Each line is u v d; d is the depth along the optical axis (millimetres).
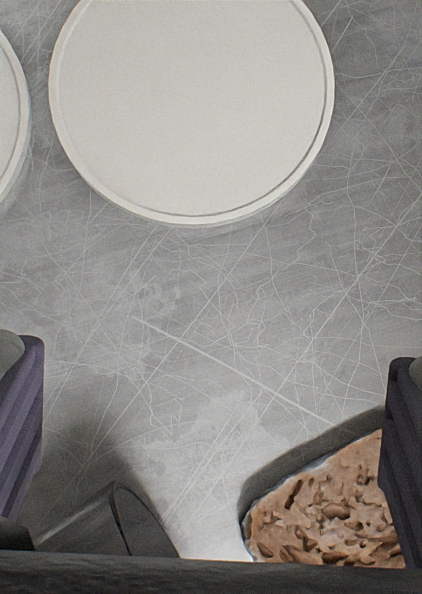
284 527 432
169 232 463
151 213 455
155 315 457
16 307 454
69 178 464
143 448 448
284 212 467
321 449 452
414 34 483
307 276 463
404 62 481
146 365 453
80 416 448
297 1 474
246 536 431
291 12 474
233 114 465
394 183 472
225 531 445
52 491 443
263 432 452
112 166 458
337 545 434
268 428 452
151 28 469
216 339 457
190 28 470
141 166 459
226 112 465
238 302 460
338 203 469
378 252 467
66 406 449
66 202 462
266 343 458
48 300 455
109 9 469
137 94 464
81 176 464
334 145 473
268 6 474
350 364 459
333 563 435
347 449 440
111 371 452
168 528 443
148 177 458
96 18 468
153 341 455
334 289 463
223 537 444
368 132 475
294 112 467
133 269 459
